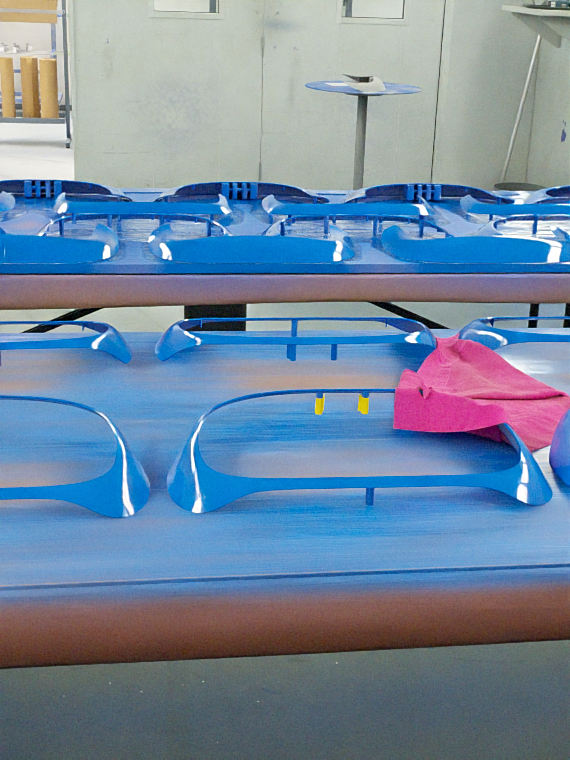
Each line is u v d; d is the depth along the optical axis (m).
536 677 2.319
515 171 6.491
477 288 2.408
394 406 1.476
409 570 1.171
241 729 2.128
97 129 6.101
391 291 2.384
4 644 1.129
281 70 6.131
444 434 1.509
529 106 6.375
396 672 2.316
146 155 6.183
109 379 1.659
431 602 1.180
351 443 1.469
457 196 3.066
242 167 6.279
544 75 6.212
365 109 5.330
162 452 1.421
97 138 6.117
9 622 1.119
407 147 6.370
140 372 1.692
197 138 6.191
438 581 1.177
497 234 2.501
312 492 1.329
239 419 1.532
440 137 6.359
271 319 1.863
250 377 1.688
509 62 6.275
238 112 6.174
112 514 1.247
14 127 9.214
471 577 1.181
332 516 1.274
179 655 1.178
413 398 1.473
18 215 2.664
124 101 6.071
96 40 5.948
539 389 1.651
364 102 5.317
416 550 1.207
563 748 2.113
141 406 1.564
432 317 4.664
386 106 6.276
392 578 1.169
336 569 1.163
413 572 1.172
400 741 2.113
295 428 1.510
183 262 2.311
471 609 1.190
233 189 2.909
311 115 6.235
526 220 2.679
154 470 1.371
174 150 6.195
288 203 2.913
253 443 1.458
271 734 2.118
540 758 2.083
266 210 2.746
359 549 1.204
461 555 1.200
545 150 6.210
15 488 1.239
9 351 1.759
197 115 6.149
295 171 6.327
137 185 6.232
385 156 6.370
